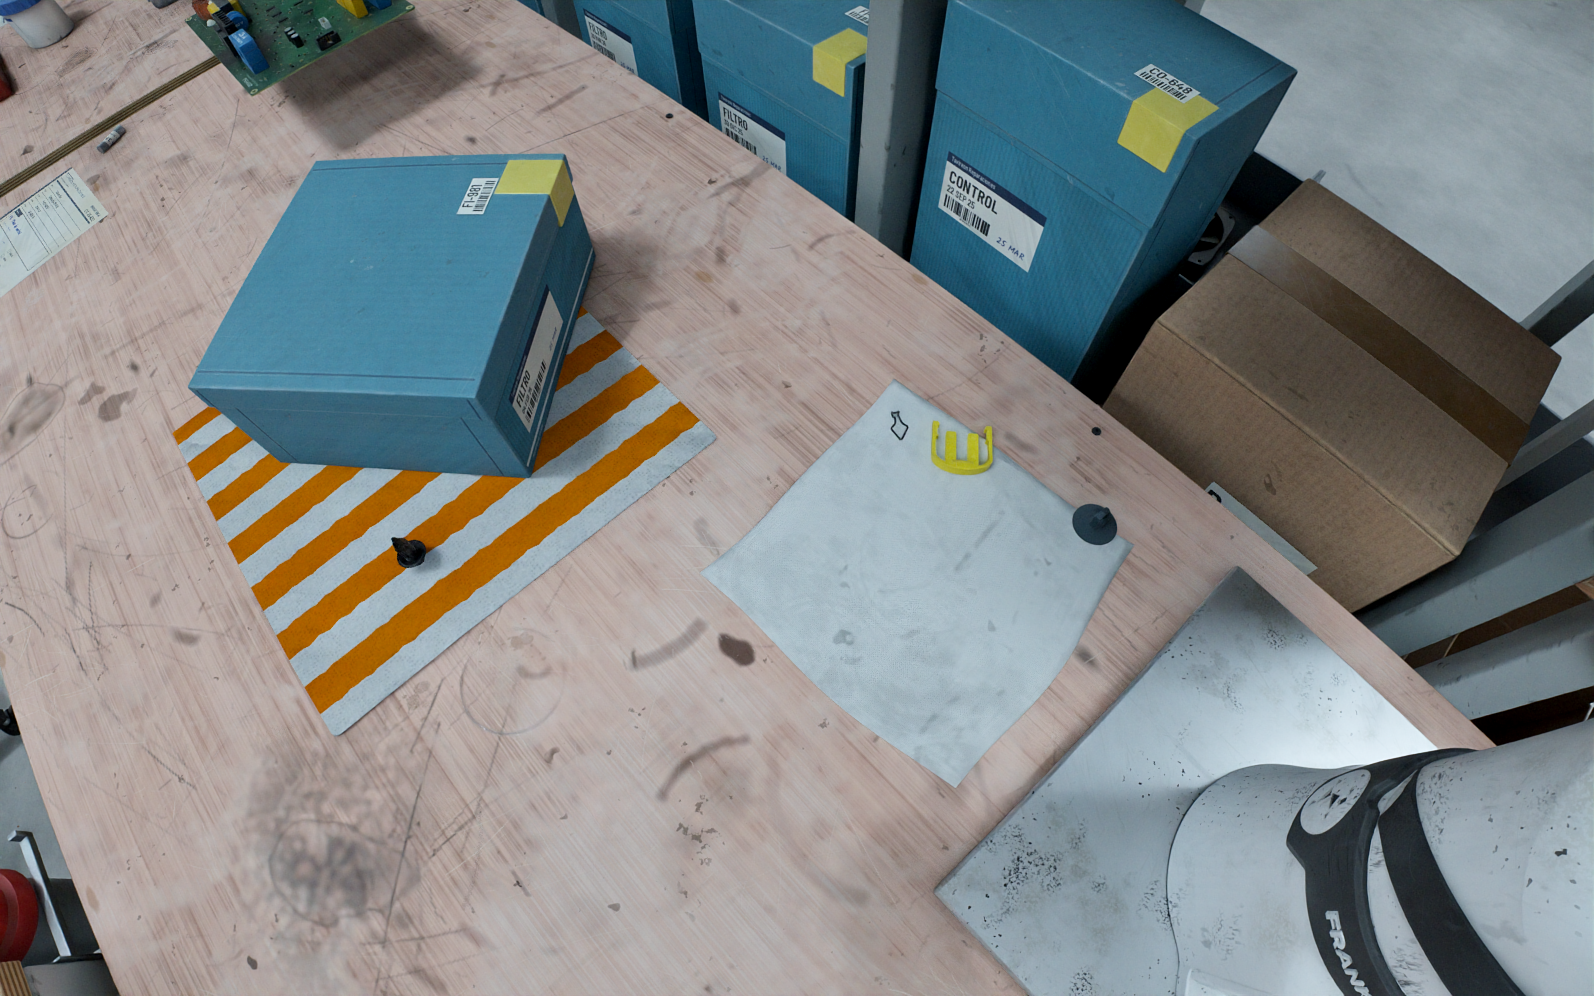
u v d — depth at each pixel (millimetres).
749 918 378
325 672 435
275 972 363
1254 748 399
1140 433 555
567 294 523
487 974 365
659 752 416
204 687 433
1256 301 478
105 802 400
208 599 459
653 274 571
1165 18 431
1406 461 423
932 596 454
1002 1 436
